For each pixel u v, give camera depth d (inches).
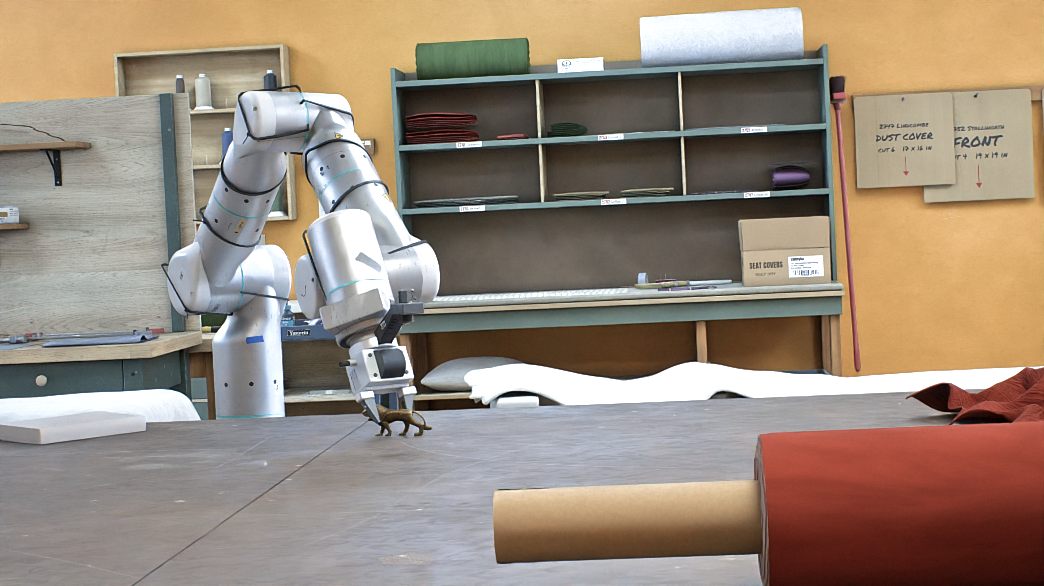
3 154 259.18
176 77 351.71
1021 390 105.12
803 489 57.65
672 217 345.72
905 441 58.51
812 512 57.44
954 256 342.47
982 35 340.55
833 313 319.95
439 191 348.84
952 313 342.89
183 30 351.74
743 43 330.92
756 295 320.05
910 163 340.51
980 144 340.12
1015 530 57.07
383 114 349.47
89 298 259.04
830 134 330.41
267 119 124.95
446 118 339.02
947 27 340.97
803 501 57.53
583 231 347.08
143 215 258.00
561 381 207.78
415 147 336.12
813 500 57.52
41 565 72.78
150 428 122.49
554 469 93.21
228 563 71.23
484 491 86.83
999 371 211.95
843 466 57.94
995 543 57.18
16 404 204.53
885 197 343.00
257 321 137.12
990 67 340.66
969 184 340.54
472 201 344.19
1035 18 339.71
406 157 345.72
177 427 122.30
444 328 325.16
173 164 256.13
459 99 347.88
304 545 74.44
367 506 83.95
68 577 69.91
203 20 351.38
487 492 86.47
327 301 112.89
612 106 345.77
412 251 118.31
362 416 123.60
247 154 127.30
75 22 353.26
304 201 351.25
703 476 88.25
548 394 185.44
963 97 340.03
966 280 342.47
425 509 82.25
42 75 354.14
